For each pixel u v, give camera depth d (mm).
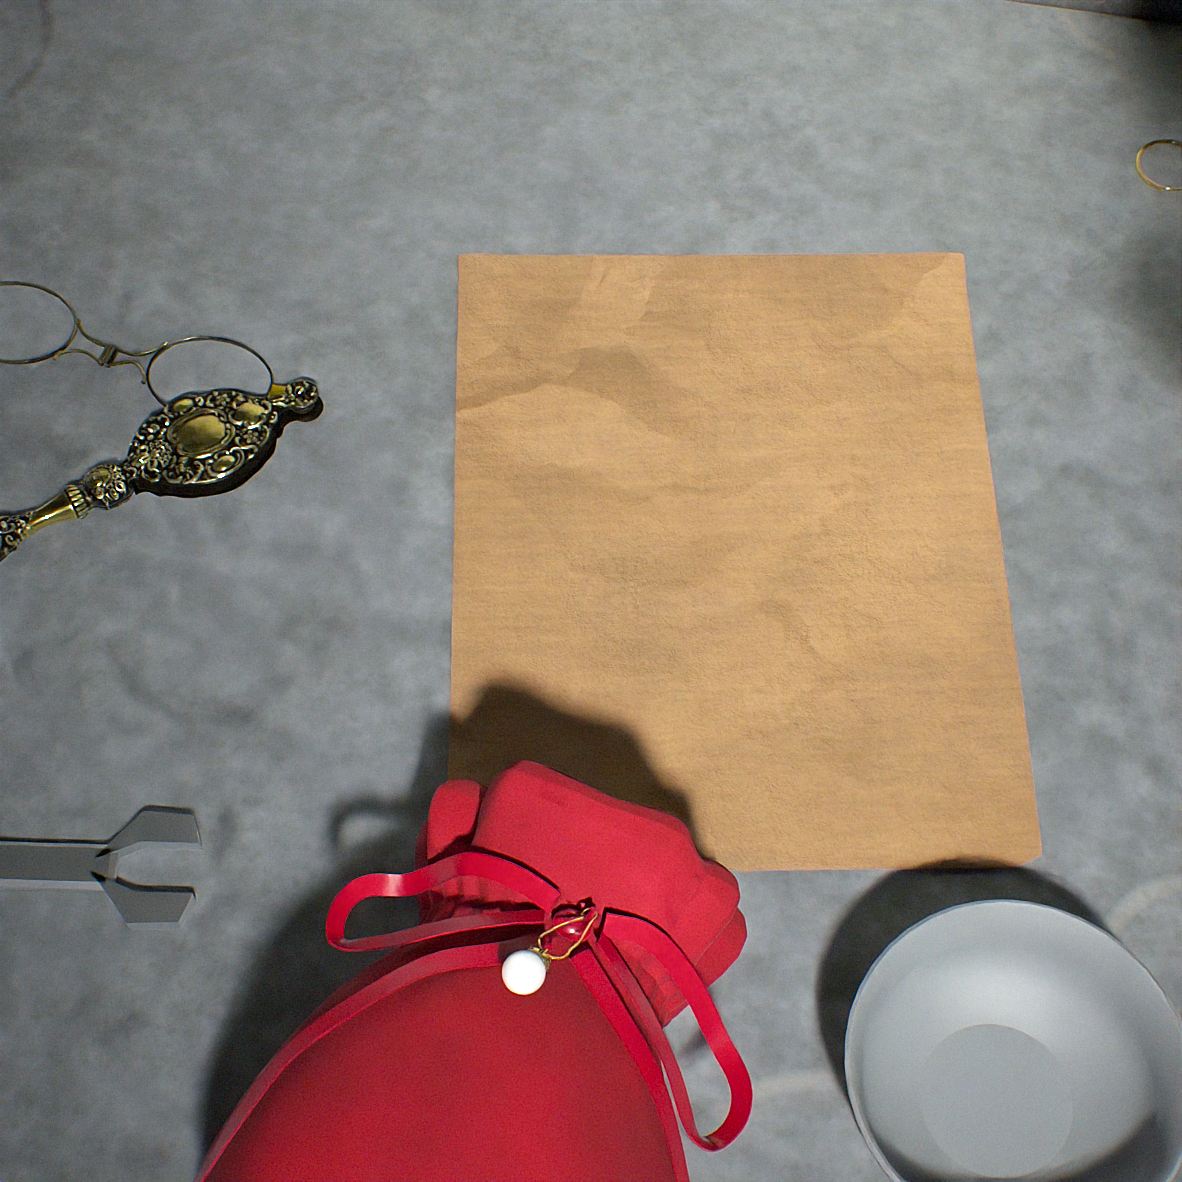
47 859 493
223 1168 383
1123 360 580
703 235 601
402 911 493
